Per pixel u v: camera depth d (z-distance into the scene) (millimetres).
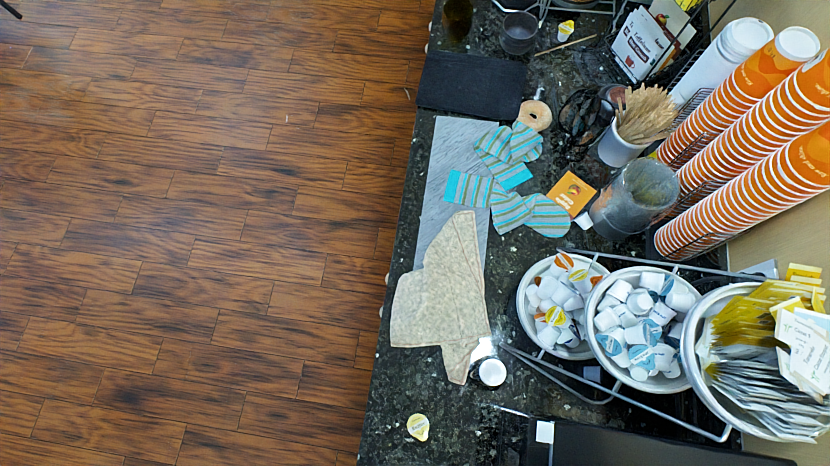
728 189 721
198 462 1692
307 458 1681
